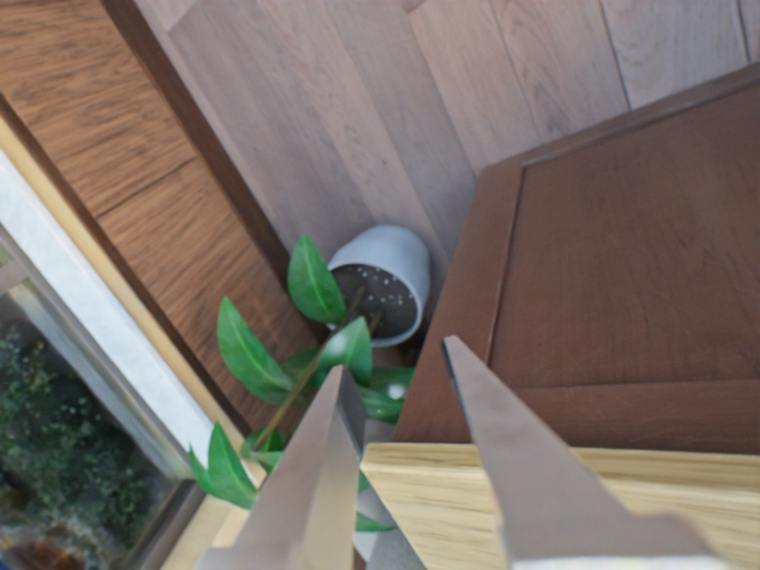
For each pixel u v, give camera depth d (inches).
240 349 29.51
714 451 10.58
